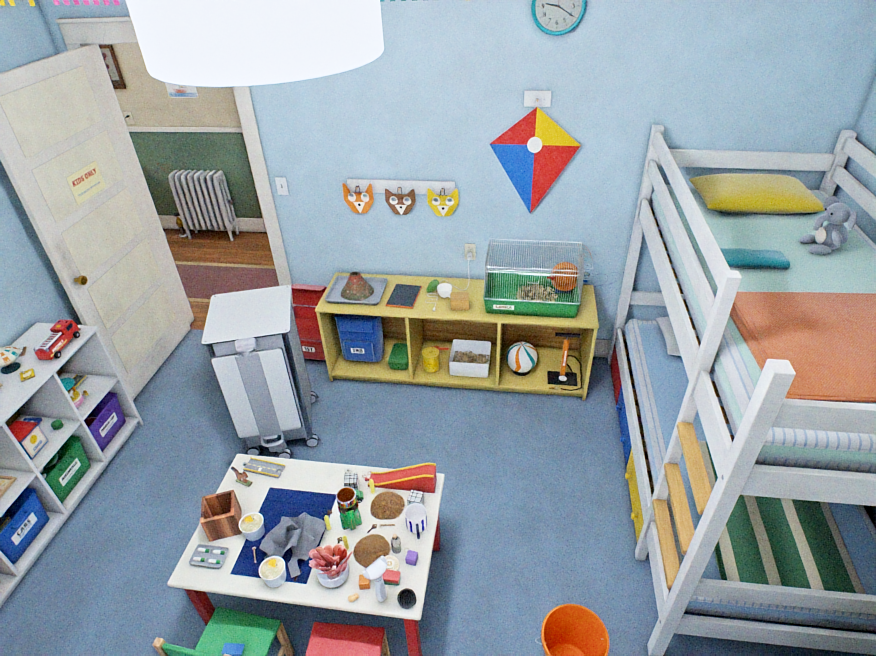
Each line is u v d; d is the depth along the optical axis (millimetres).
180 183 5242
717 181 2813
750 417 1537
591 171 3206
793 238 2550
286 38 929
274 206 3616
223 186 5281
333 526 2357
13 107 2711
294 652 2439
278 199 3594
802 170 2967
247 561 2235
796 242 2521
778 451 1655
